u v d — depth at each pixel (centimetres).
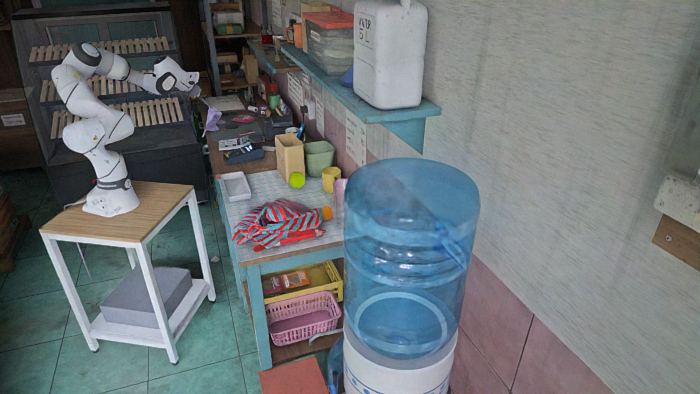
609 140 65.0
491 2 84.0
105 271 253.8
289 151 179.8
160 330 195.2
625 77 60.7
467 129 99.0
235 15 297.8
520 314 92.5
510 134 85.7
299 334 178.6
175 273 214.0
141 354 202.0
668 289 60.1
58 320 219.8
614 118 63.5
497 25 83.6
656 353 63.4
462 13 93.1
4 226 256.5
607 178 66.5
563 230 76.9
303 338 181.2
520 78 80.3
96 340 200.7
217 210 313.9
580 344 77.5
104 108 165.0
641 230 62.5
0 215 253.9
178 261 262.6
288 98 272.9
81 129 157.2
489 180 94.6
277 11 258.1
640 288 64.2
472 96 95.1
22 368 193.9
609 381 72.6
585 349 76.6
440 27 101.9
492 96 88.8
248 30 304.3
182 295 211.7
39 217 304.2
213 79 320.1
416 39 97.7
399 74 100.4
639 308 64.9
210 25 279.6
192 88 219.4
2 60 357.4
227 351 204.2
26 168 372.3
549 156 77.0
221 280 247.9
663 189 51.2
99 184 172.1
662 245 58.2
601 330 72.5
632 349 67.3
